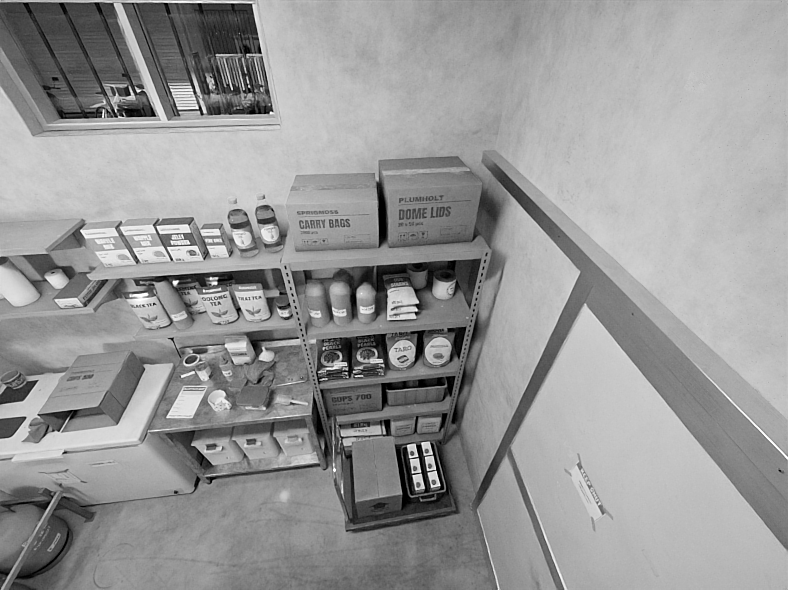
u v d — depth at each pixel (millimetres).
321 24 1238
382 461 2092
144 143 1419
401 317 1699
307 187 1396
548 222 1100
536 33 1200
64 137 1368
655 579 798
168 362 2308
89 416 1892
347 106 1425
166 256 1563
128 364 1977
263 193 1502
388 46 1306
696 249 687
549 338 1173
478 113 1507
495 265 1717
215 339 2220
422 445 2261
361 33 1270
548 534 1292
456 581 2001
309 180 1454
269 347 2293
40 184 1472
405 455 2384
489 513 1959
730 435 586
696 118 668
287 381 2061
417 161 1504
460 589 1973
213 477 2434
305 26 1236
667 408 735
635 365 815
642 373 786
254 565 2050
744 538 596
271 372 2069
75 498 2162
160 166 1486
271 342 2267
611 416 908
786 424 547
